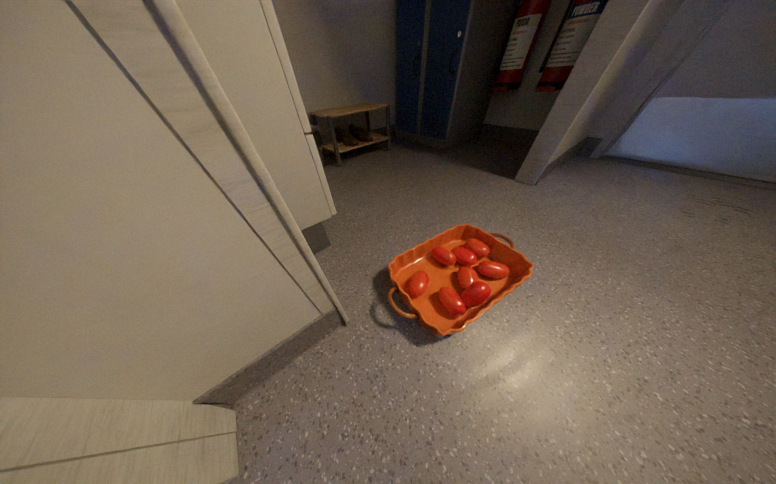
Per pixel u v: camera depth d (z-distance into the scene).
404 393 0.339
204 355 0.241
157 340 0.191
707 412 0.295
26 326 0.129
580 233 0.608
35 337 0.135
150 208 0.134
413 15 1.045
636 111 0.862
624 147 0.968
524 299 0.455
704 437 0.276
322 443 0.300
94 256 0.130
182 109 0.116
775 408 0.293
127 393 0.204
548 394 0.324
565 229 0.627
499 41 1.036
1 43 0.078
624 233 0.594
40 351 0.141
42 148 0.097
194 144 0.128
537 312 0.429
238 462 0.291
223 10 0.256
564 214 0.686
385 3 1.110
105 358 0.171
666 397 0.311
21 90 0.086
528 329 0.404
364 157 1.316
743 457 0.261
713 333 0.374
